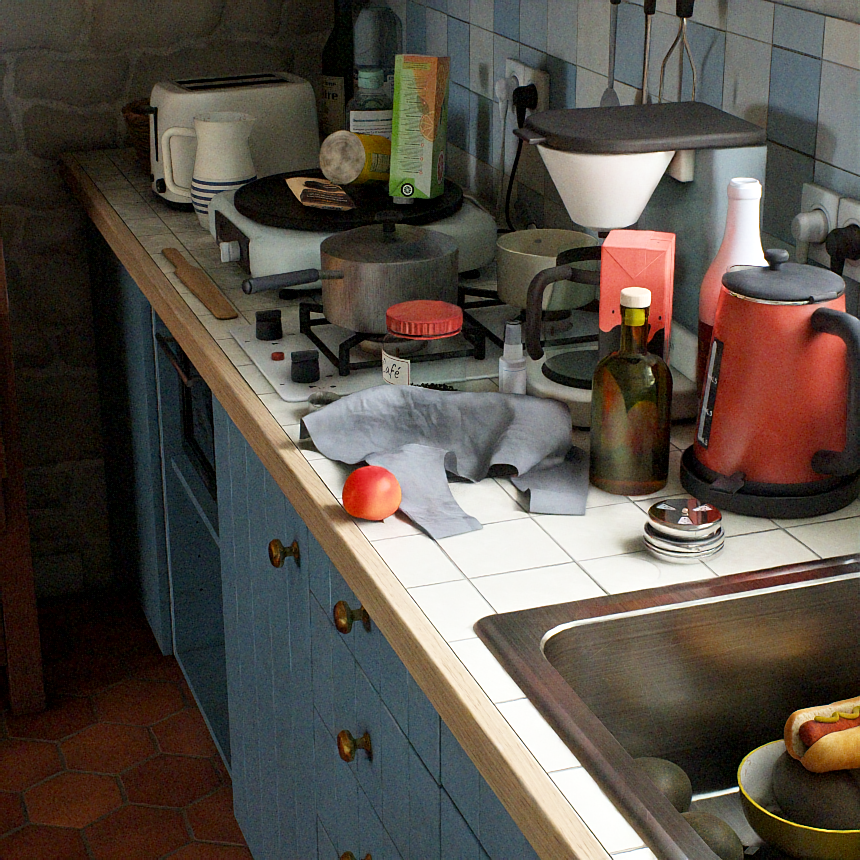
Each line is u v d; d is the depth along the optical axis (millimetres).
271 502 2144
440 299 2134
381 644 1756
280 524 2113
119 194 2984
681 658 1568
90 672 3310
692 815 1462
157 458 2983
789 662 1609
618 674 1550
